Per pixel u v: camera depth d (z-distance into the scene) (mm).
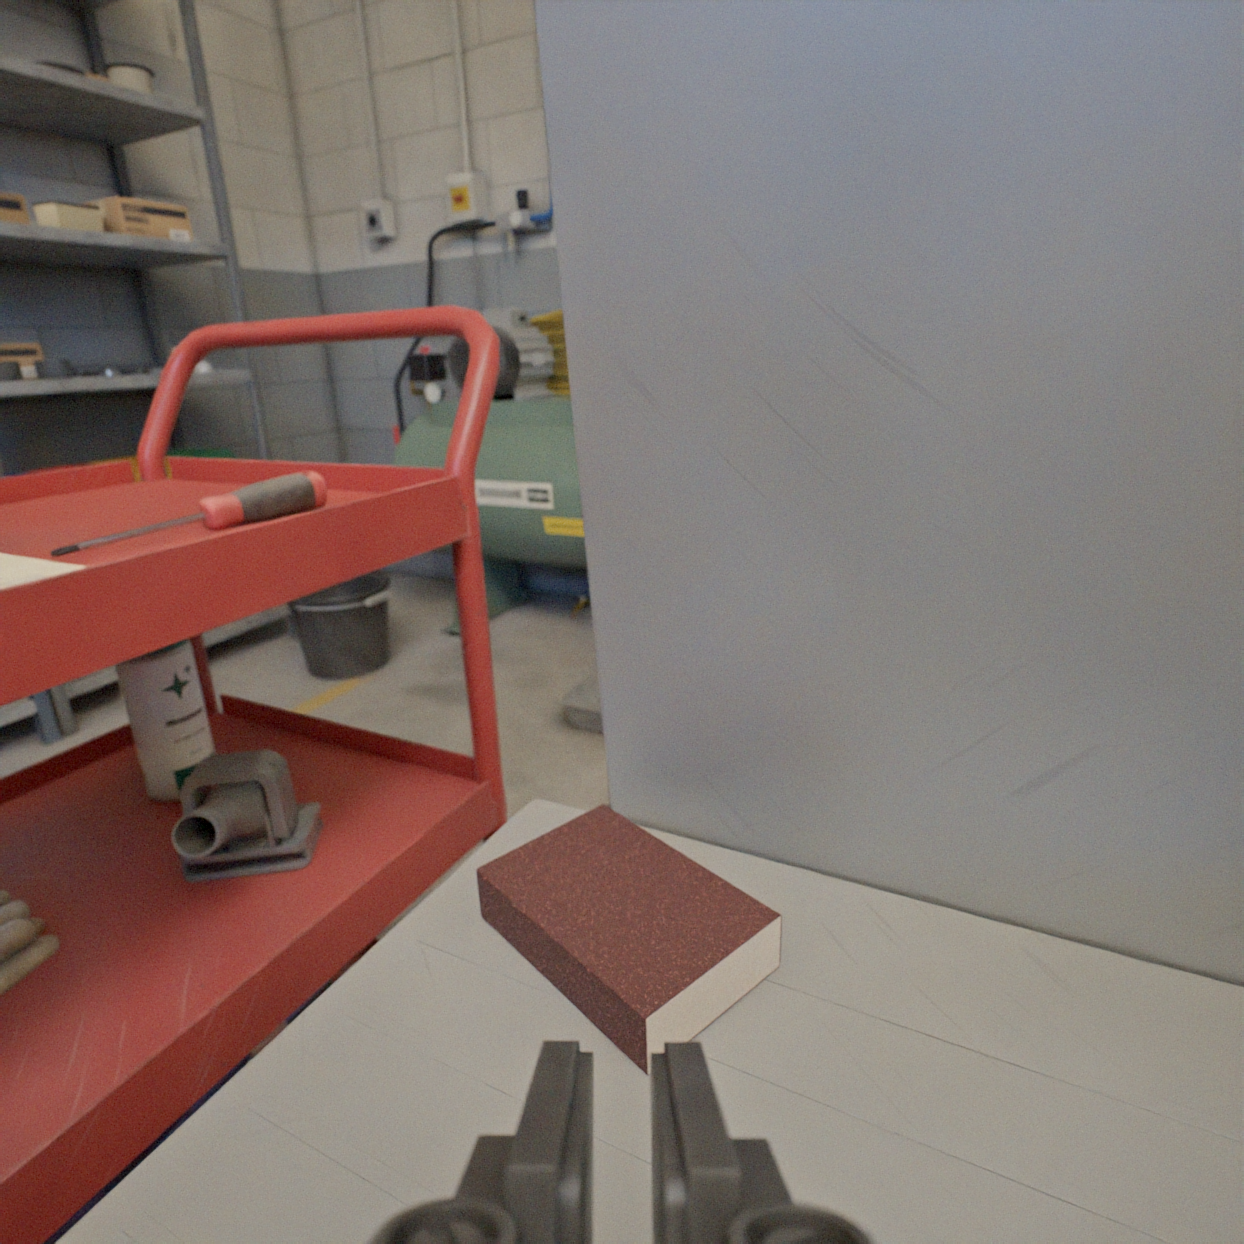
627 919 282
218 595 459
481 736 731
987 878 305
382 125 2654
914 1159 220
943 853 310
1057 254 220
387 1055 260
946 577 268
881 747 305
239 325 827
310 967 558
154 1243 206
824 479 275
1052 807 282
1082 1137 224
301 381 2976
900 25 216
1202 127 196
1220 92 193
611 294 285
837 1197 211
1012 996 273
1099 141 206
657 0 241
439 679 2171
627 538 322
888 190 233
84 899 630
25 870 670
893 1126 229
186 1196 218
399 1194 216
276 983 532
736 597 309
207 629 455
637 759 366
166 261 2220
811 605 295
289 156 2817
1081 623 254
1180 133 199
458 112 2510
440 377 2425
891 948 296
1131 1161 217
